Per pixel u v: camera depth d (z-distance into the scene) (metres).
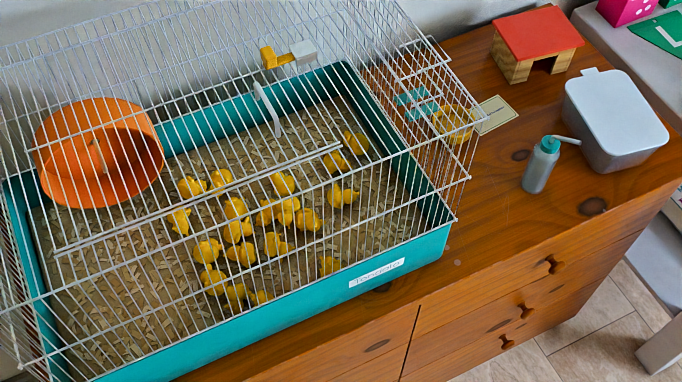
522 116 1.198
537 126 1.186
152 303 0.961
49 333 0.899
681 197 1.676
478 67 1.263
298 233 1.025
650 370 1.702
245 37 1.085
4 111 0.982
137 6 0.852
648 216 1.275
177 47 0.936
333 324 0.979
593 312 1.807
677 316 1.524
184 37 0.927
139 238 1.018
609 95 1.127
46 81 0.880
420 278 1.021
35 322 0.859
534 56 1.177
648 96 1.308
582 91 1.131
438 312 1.139
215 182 1.047
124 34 0.972
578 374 1.713
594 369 1.721
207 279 0.947
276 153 1.109
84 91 1.021
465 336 1.358
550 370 1.719
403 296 1.005
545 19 1.224
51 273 0.988
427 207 1.030
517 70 1.209
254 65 1.034
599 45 1.382
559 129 1.183
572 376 1.710
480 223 1.075
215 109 1.071
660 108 1.291
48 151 0.897
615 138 1.077
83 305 0.961
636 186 1.117
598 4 1.396
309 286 0.893
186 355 0.884
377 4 1.165
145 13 0.960
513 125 1.187
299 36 1.139
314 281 0.892
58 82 0.890
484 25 1.357
